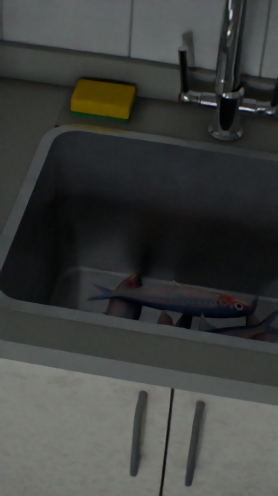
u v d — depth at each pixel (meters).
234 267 1.842
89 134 1.735
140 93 1.804
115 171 1.768
